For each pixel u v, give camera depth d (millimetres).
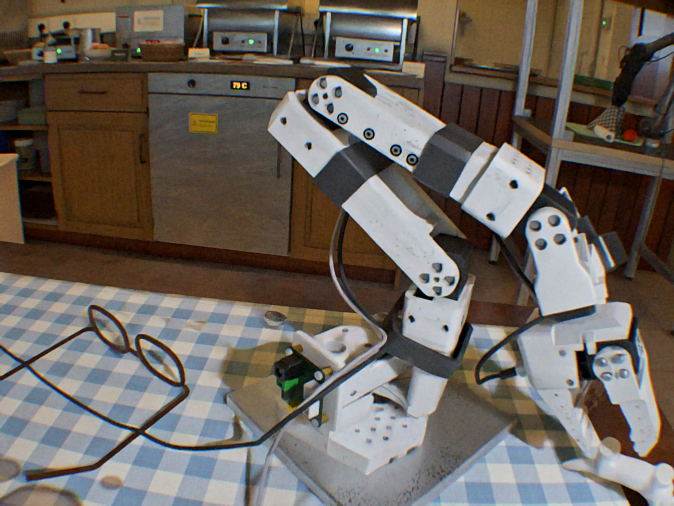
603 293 236
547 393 289
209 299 507
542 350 272
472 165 245
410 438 311
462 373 423
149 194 2109
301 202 2044
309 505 288
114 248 2325
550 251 240
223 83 1856
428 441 328
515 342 473
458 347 326
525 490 304
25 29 2309
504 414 356
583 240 273
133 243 2301
